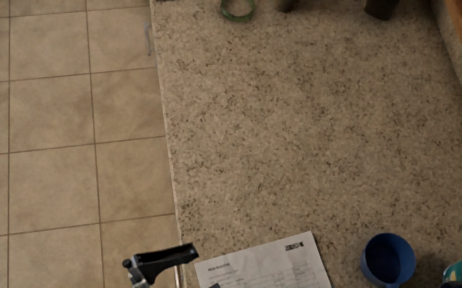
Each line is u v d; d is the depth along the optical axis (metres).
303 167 1.058
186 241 0.983
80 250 1.882
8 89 2.124
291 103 1.116
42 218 1.920
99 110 2.112
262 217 1.011
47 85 2.142
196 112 1.093
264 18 1.202
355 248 0.998
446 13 1.181
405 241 0.957
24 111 2.089
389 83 1.152
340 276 0.974
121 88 2.158
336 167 1.063
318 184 1.046
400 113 1.123
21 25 2.251
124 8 2.321
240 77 1.134
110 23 2.284
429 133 1.108
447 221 1.031
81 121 2.087
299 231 1.004
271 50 1.168
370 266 0.982
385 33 1.206
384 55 1.181
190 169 1.041
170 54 1.147
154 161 2.038
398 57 1.181
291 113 1.107
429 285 0.978
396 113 1.123
